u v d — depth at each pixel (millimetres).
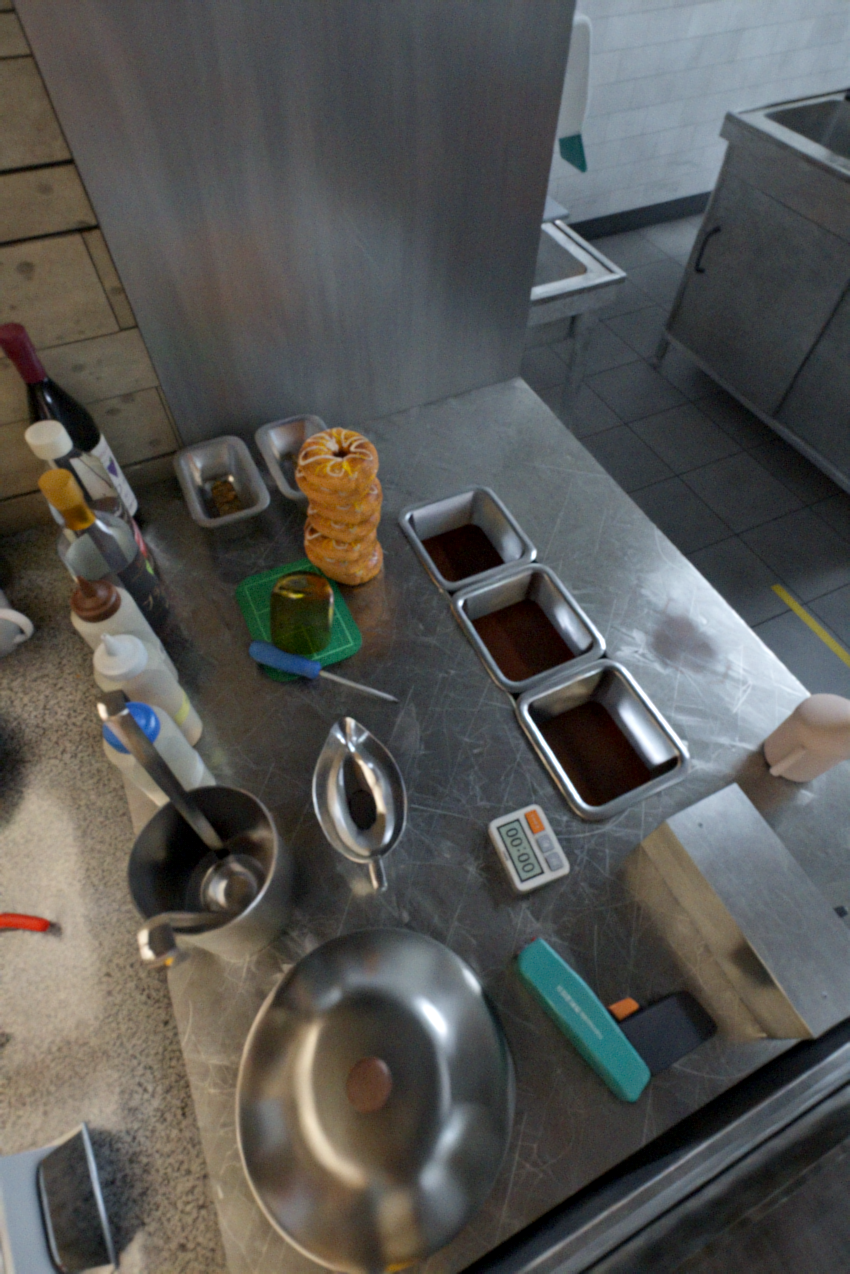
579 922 647
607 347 2582
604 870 675
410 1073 494
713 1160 523
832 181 1662
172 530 938
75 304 758
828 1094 541
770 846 610
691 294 2232
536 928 643
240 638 834
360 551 819
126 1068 593
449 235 895
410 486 995
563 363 2519
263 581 882
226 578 889
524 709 774
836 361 1871
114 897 675
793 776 721
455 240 904
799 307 1893
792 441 2071
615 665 810
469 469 1017
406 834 694
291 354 928
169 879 615
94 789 740
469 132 803
